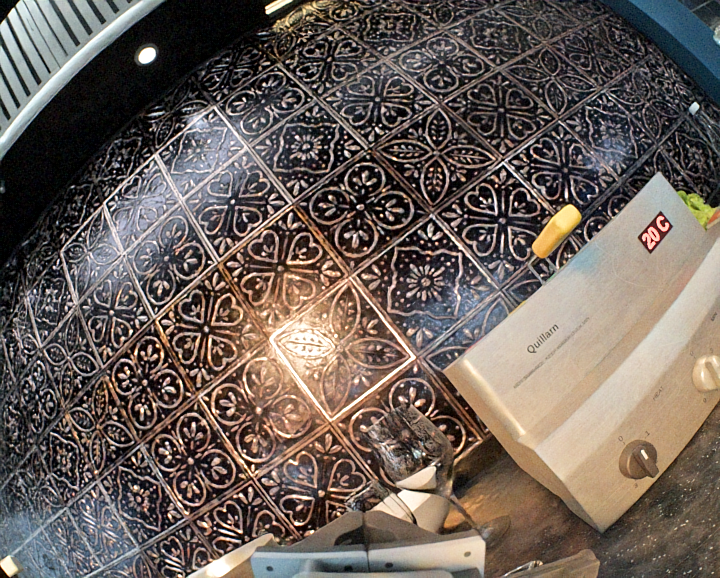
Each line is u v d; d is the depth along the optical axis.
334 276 0.846
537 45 0.934
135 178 0.974
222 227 0.902
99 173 1.004
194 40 0.949
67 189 1.015
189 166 0.956
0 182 0.782
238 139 0.954
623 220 0.404
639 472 0.253
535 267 0.804
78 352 0.883
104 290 0.911
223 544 0.744
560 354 0.383
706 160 0.806
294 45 1.013
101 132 0.979
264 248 0.875
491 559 0.364
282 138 0.934
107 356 0.870
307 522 0.740
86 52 0.740
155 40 0.855
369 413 0.780
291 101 0.960
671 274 0.383
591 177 0.832
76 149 0.950
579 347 0.382
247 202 0.906
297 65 0.991
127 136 1.017
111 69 0.828
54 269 0.953
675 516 0.198
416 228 0.849
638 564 0.186
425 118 0.908
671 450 0.265
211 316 0.858
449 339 0.794
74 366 0.874
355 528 0.174
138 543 0.757
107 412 0.837
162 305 0.880
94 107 0.887
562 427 0.306
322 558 0.125
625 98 0.868
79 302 0.913
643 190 0.408
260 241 0.879
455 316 0.799
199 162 0.955
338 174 0.896
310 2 1.061
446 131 0.894
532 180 0.842
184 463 0.793
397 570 0.126
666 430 0.270
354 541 0.172
